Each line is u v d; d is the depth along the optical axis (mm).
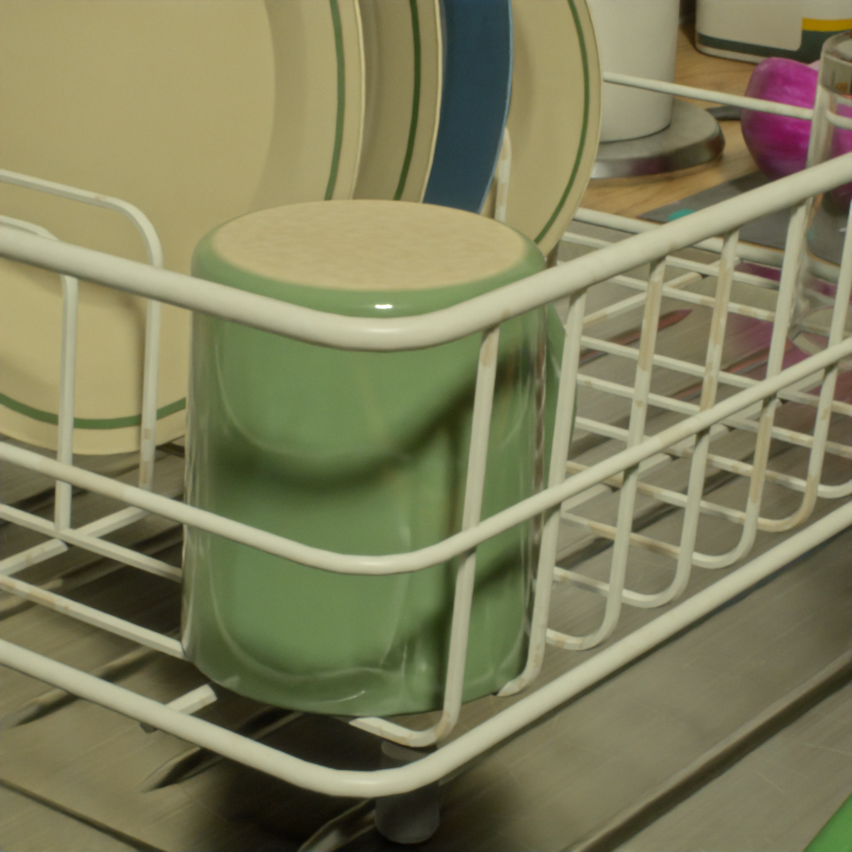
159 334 633
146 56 649
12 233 510
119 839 520
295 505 518
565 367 512
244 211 636
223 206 640
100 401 661
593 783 560
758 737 580
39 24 671
